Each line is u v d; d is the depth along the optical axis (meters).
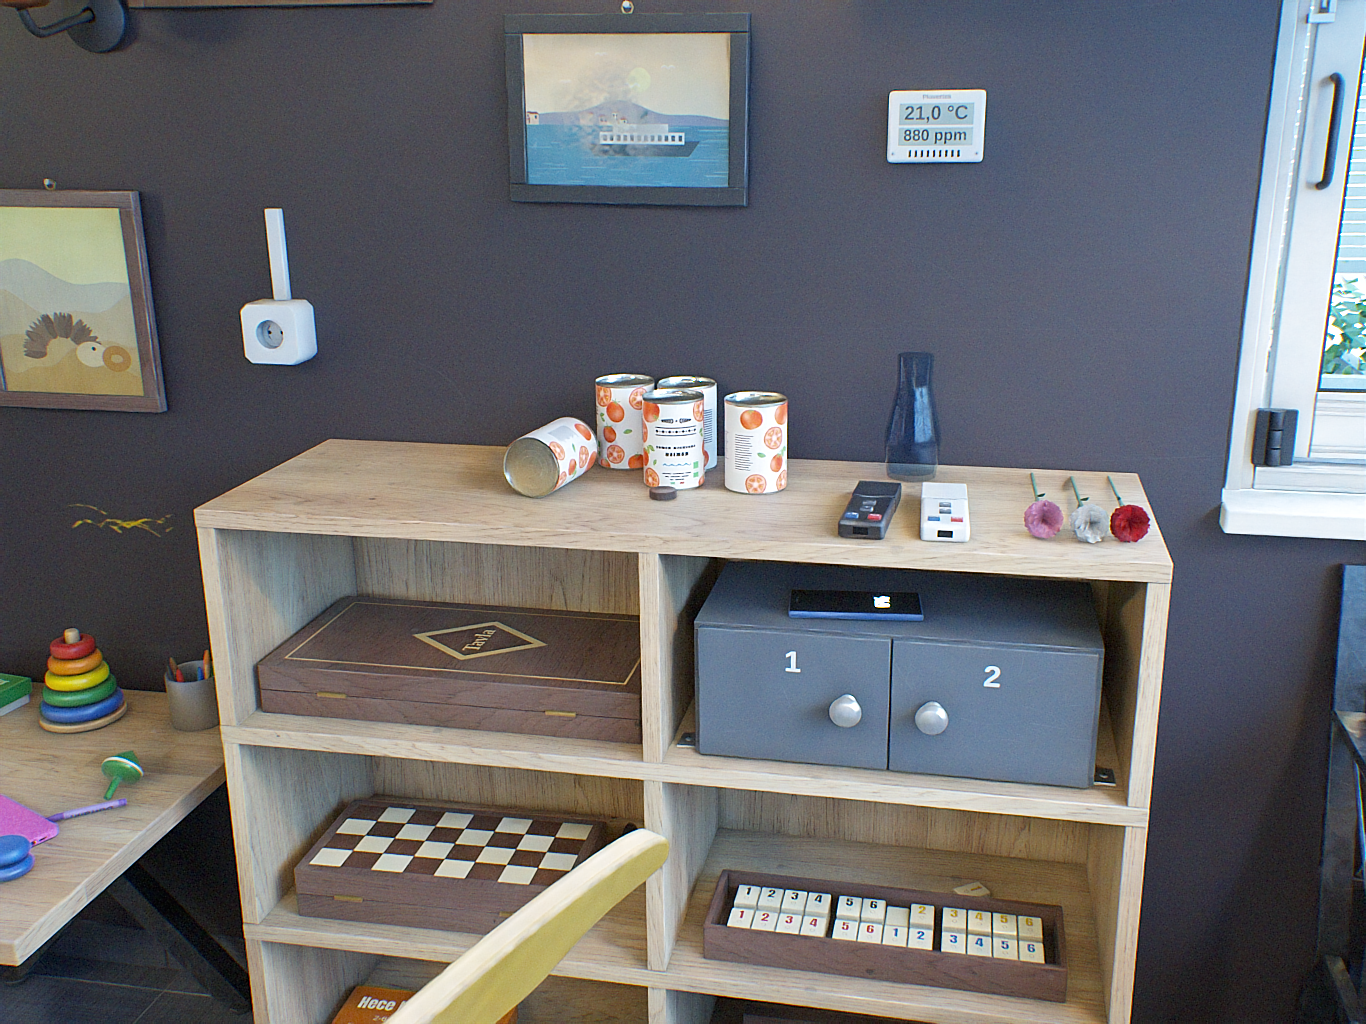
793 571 1.668
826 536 1.436
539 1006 1.979
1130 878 1.452
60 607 2.060
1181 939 1.837
